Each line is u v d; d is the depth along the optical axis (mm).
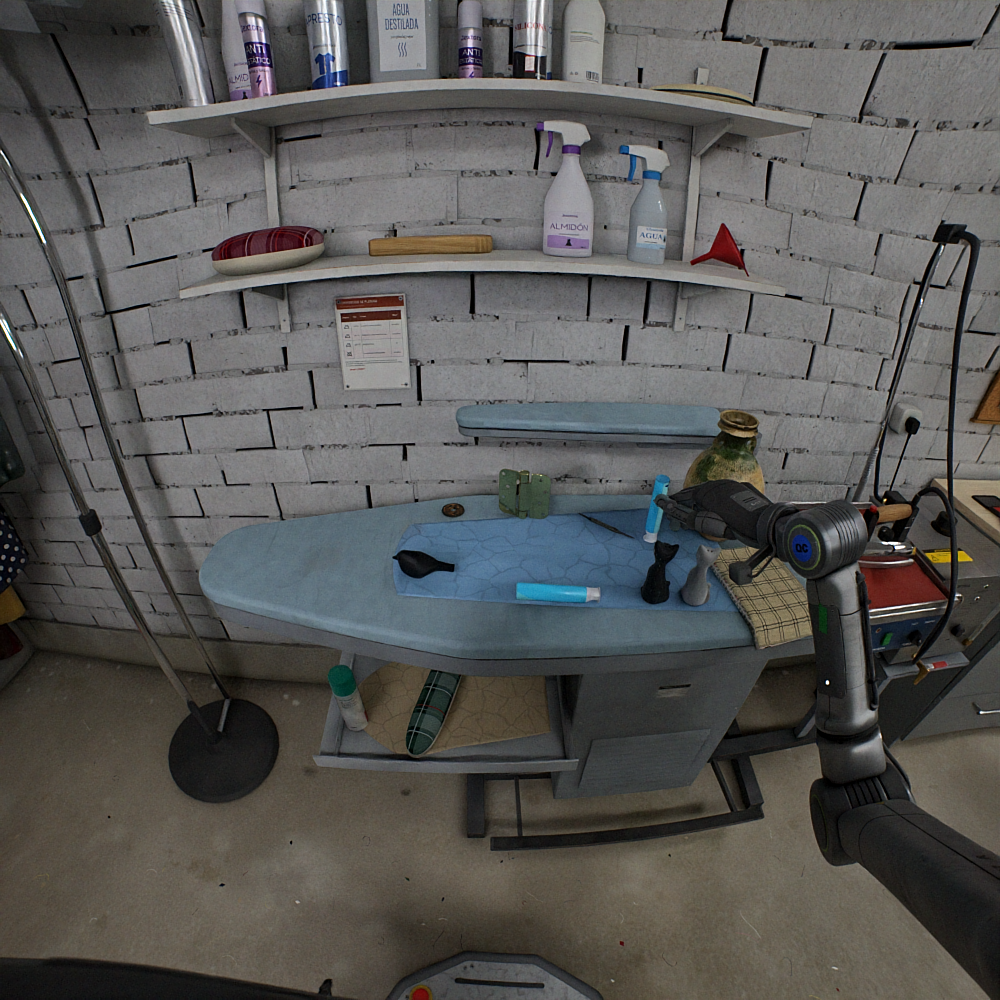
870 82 738
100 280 927
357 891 1138
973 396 1131
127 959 938
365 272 806
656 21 693
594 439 1025
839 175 835
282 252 795
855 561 460
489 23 699
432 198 905
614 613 803
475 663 780
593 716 1059
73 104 734
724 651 786
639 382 1143
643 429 1005
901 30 701
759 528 547
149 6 667
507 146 843
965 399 1137
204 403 1139
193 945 966
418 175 875
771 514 531
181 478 1258
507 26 701
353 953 991
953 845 278
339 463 1252
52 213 833
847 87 742
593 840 1160
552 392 1157
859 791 416
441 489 1301
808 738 1410
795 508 537
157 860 1123
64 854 1107
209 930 996
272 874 1148
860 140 792
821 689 477
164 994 67
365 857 1228
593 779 1238
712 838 1252
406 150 843
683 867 1186
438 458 1249
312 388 1145
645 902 1110
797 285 992
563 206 811
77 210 834
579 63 677
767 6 680
